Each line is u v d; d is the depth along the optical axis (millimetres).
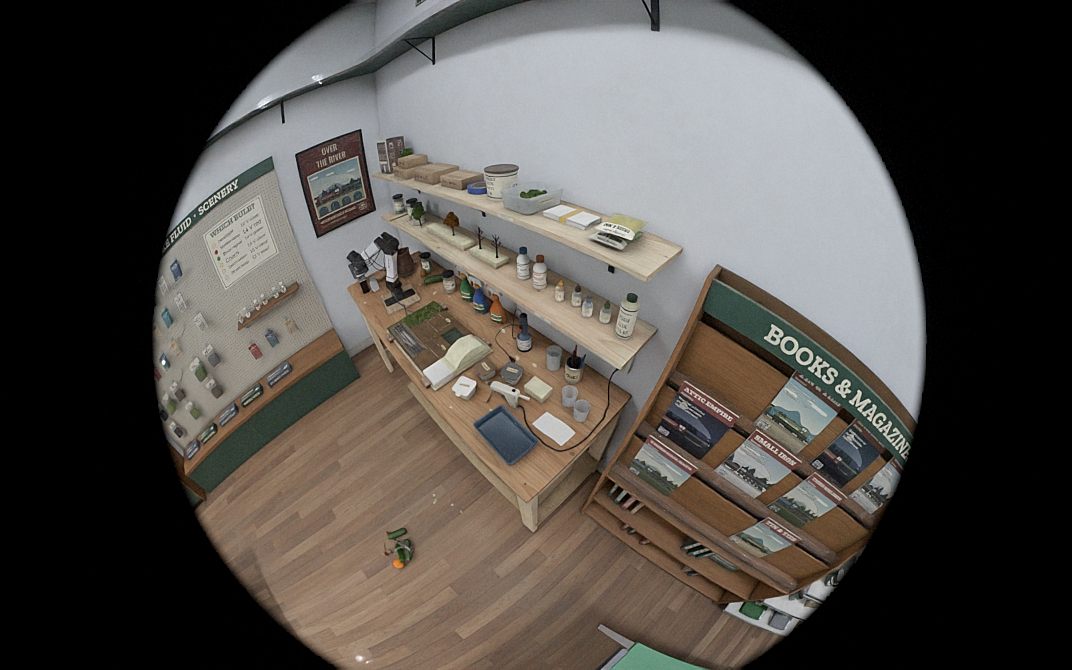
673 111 570
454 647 1010
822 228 447
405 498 1728
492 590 1334
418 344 1465
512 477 1035
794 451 678
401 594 1234
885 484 355
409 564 1398
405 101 1311
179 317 957
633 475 1116
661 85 540
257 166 1099
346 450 1930
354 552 1380
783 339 586
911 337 289
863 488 447
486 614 1211
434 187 1181
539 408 1251
